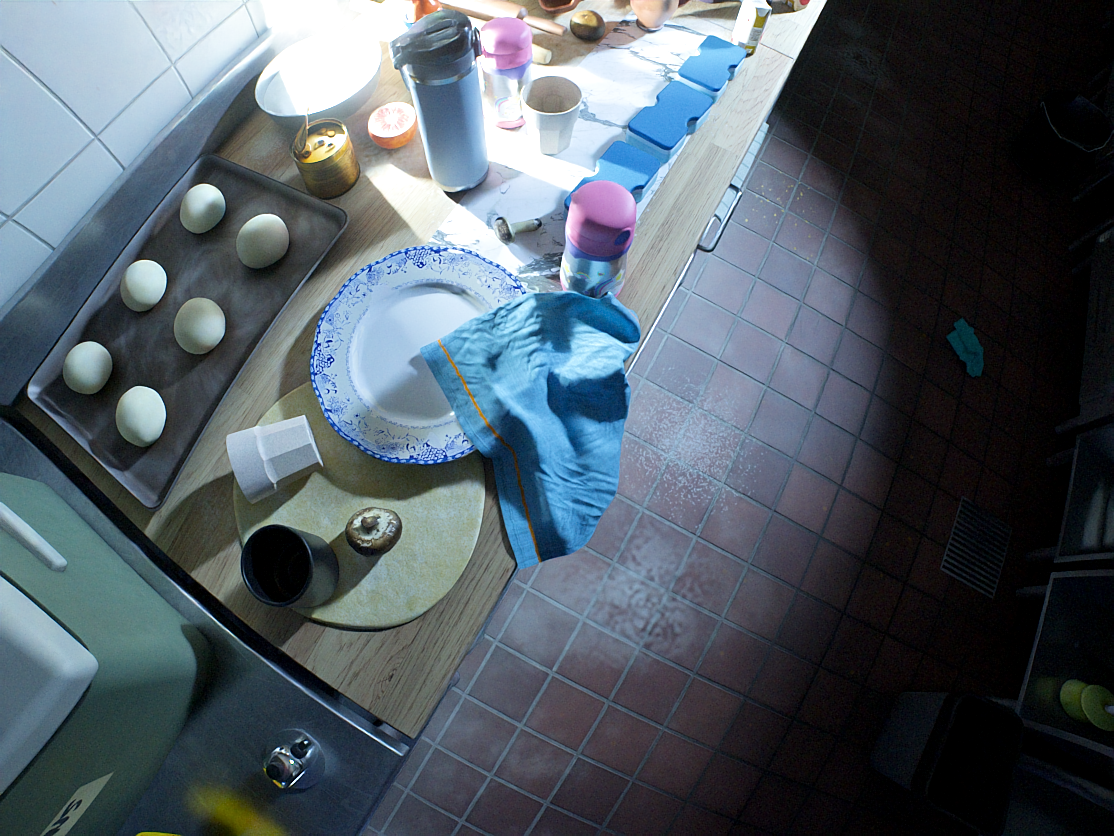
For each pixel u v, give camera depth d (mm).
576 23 859
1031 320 1826
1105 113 1882
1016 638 1451
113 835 487
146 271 666
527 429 633
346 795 529
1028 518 1578
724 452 1610
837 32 2286
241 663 568
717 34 918
